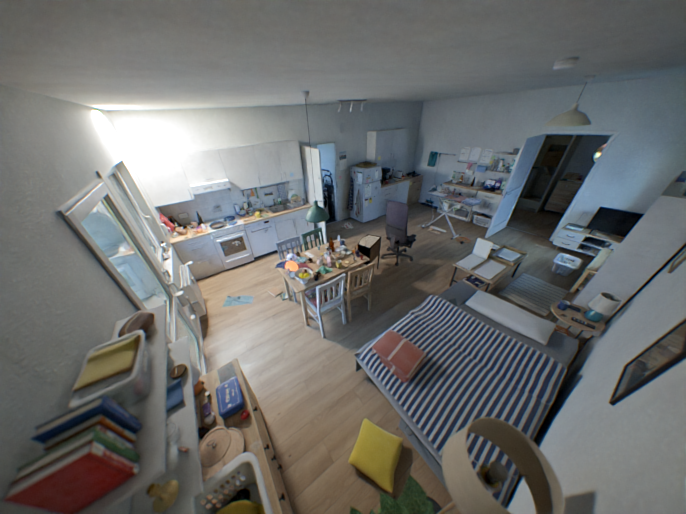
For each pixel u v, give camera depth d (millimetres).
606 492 705
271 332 3047
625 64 1713
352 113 4967
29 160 1076
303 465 1869
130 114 3111
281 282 3969
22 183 970
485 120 4930
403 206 3601
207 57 829
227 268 4319
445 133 5736
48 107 1473
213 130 3706
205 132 3659
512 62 1302
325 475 1811
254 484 1222
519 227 5284
